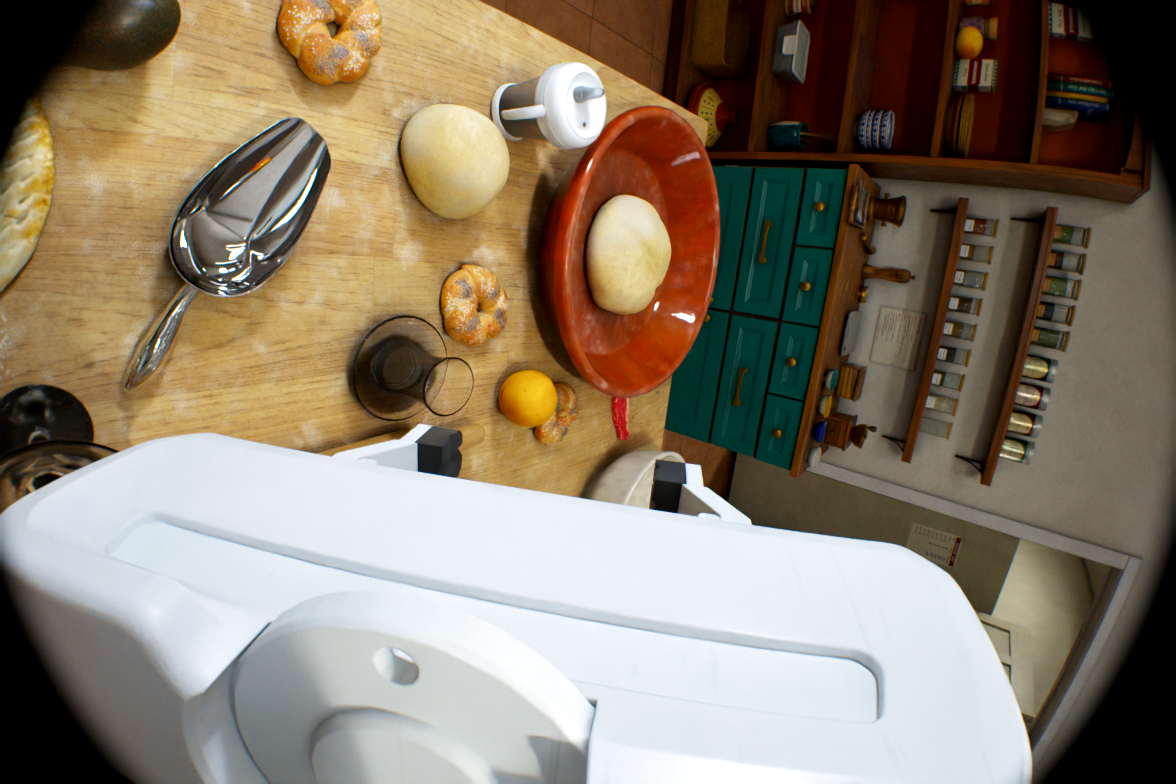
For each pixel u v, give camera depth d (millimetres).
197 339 403
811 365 1858
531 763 69
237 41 371
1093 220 1584
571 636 88
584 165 589
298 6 378
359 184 481
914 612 95
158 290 373
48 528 84
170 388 394
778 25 1972
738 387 2002
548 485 814
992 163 1528
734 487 3878
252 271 411
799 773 63
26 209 284
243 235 408
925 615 94
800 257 1838
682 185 829
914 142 1910
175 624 68
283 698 74
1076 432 1689
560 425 767
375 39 430
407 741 68
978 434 1899
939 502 1996
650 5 2042
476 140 486
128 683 68
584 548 108
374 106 473
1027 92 1645
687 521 121
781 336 1913
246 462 126
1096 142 1529
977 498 1919
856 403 2175
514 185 627
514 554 104
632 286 736
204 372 413
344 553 99
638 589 97
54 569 69
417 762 69
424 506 117
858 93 1837
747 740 68
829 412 1924
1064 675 1810
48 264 311
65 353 332
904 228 1984
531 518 116
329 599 72
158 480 114
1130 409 1568
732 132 2356
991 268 1813
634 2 1964
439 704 68
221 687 74
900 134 1937
